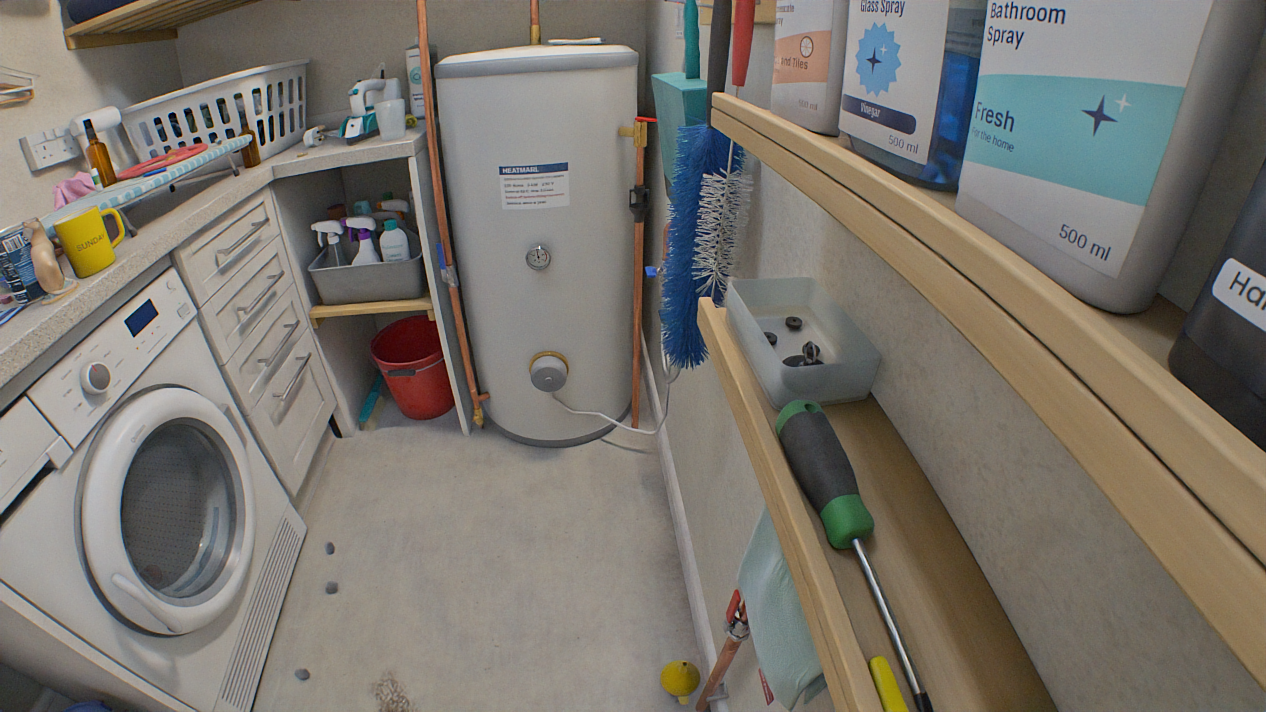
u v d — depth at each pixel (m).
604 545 1.212
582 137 1.037
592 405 1.451
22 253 0.412
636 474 1.414
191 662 0.598
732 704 0.744
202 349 0.798
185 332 0.745
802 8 0.266
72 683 0.498
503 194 1.075
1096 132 0.096
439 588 1.081
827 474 0.267
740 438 0.732
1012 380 0.105
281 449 1.059
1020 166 0.128
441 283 1.297
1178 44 0.068
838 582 0.236
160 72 1.048
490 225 1.128
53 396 0.431
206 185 0.918
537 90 0.949
